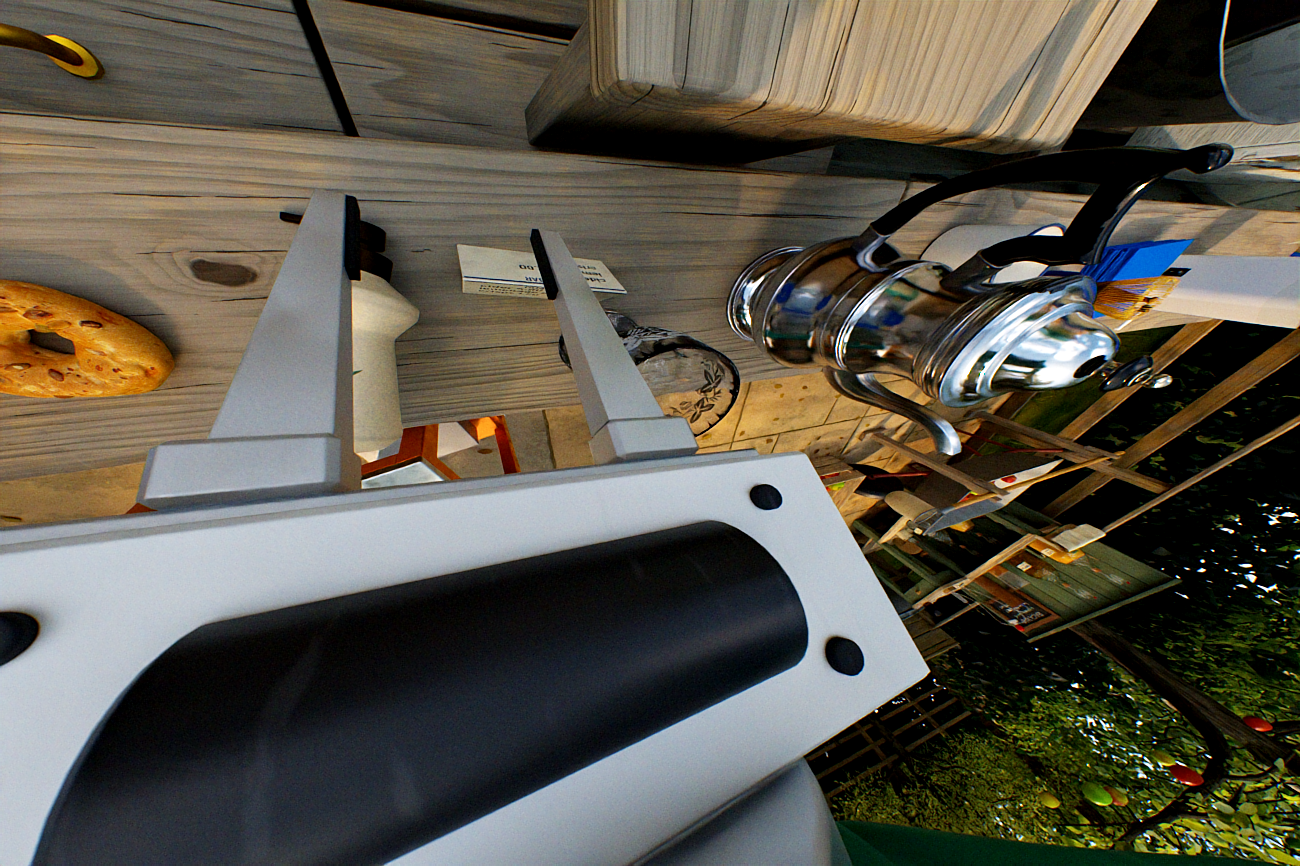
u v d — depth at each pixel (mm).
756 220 302
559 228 257
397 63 281
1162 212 479
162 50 244
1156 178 140
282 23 252
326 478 52
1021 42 169
